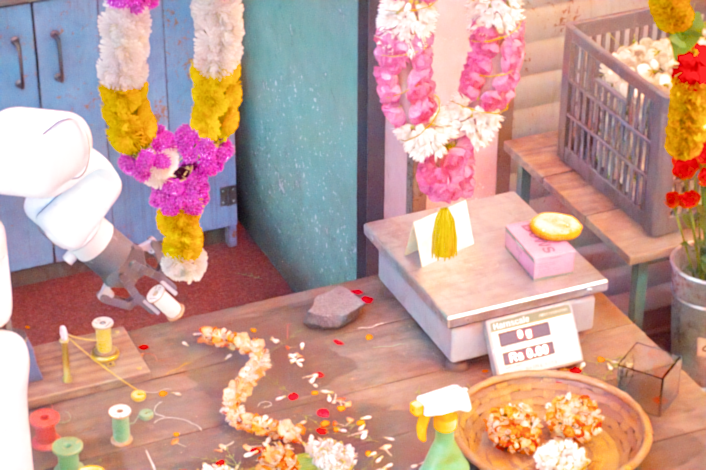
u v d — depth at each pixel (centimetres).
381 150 400.8
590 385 307.7
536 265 318.5
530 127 417.2
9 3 435.4
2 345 266.9
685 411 309.9
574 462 290.8
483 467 287.1
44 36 443.9
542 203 428.9
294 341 326.8
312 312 328.3
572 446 293.2
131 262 308.8
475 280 320.3
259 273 484.1
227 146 224.4
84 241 293.7
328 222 442.7
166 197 224.4
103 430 304.7
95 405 310.6
